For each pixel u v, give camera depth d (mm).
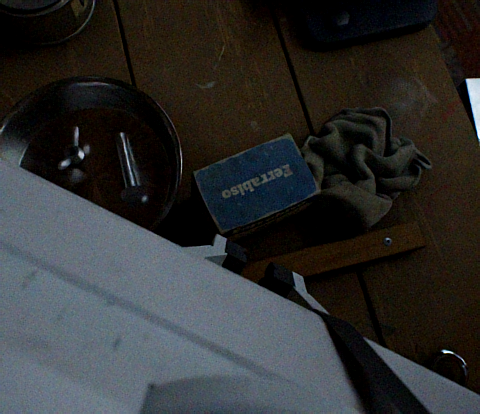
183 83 369
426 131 363
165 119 317
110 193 330
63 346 66
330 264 318
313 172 330
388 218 342
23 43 376
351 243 322
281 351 94
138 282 92
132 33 381
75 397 59
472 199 348
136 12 387
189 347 84
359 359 98
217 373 81
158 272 100
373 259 321
